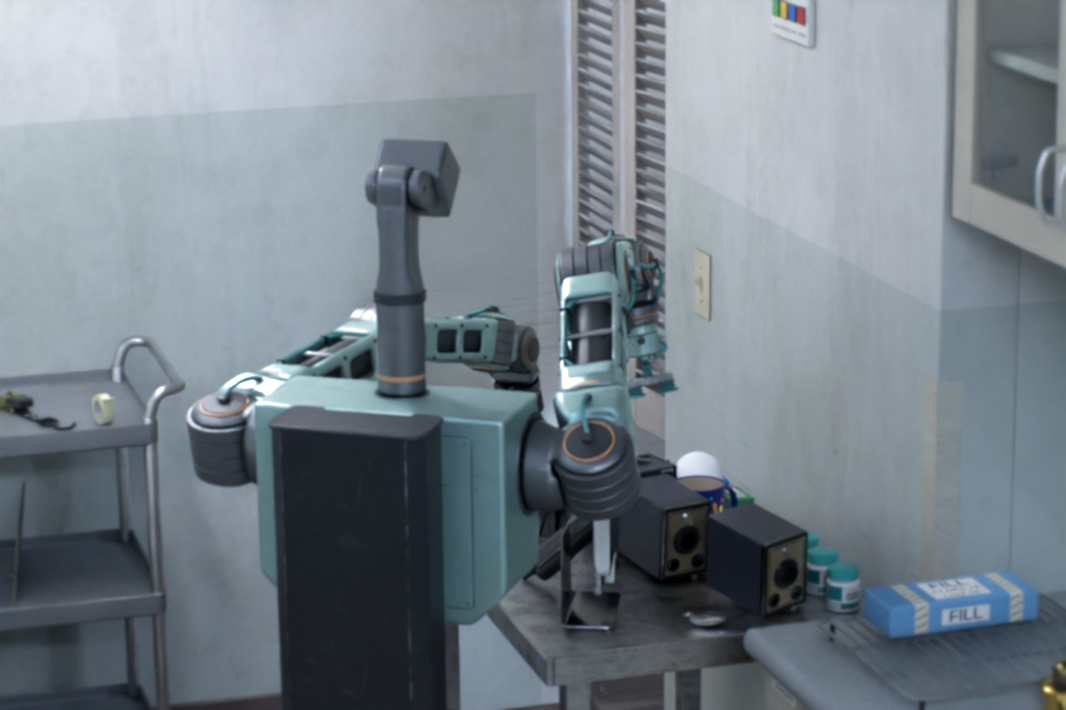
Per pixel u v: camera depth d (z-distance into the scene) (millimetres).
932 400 3850
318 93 5483
